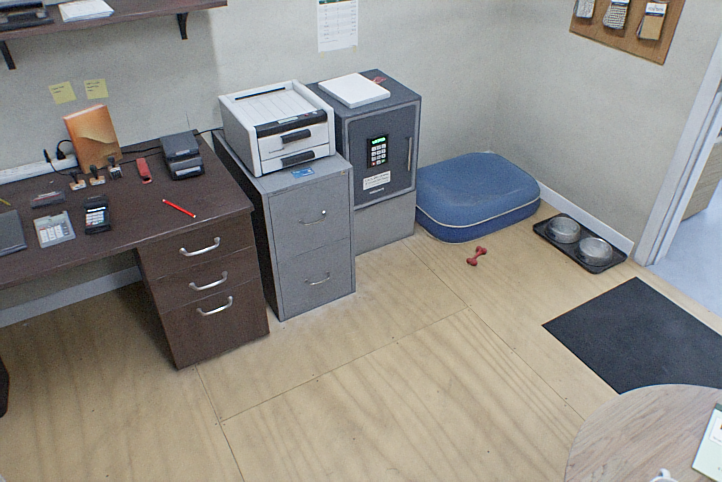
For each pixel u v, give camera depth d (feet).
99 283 8.686
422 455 6.598
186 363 7.473
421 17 9.122
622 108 8.675
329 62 8.695
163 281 6.559
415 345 7.939
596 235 9.824
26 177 7.024
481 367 7.625
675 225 8.968
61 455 6.613
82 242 6.006
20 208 6.516
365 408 7.114
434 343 7.967
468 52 10.046
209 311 7.183
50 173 7.134
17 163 7.152
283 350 7.874
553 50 9.492
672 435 4.116
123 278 8.860
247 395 7.276
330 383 7.423
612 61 8.564
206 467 6.487
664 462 3.948
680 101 7.821
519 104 10.617
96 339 8.046
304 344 7.960
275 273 7.692
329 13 8.247
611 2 8.077
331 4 8.187
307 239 7.657
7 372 7.436
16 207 6.533
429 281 9.001
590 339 7.992
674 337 8.017
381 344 7.955
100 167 7.217
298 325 8.250
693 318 8.311
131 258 8.765
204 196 6.704
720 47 7.089
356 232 9.174
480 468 6.467
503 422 6.947
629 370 7.553
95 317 8.392
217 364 7.680
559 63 9.469
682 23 7.452
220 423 6.948
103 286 8.751
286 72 8.408
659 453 4.003
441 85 10.140
